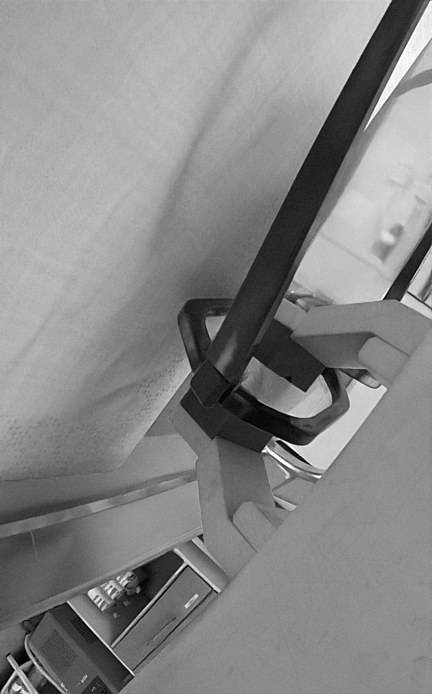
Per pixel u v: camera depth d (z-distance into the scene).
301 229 0.073
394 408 0.070
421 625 0.053
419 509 0.060
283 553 0.071
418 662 0.051
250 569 0.074
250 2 0.069
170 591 1.817
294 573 0.068
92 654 2.128
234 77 0.079
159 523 0.163
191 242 0.103
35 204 0.064
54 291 0.081
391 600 0.057
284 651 0.063
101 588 2.166
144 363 0.120
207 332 0.105
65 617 2.259
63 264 0.079
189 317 0.106
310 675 0.059
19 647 2.632
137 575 2.318
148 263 0.097
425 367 0.069
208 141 0.086
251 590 0.072
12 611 0.092
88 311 0.092
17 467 0.104
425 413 0.065
